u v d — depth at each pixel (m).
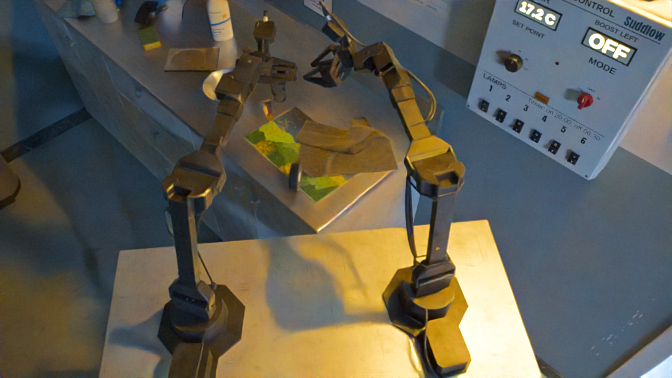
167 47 2.005
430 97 1.156
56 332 2.243
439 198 1.049
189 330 1.206
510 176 1.650
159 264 1.404
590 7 1.082
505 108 1.396
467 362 1.205
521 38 1.239
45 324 2.264
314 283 1.377
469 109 1.611
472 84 1.430
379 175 1.634
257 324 1.305
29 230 2.556
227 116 1.108
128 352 1.256
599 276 1.624
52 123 2.880
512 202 1.712
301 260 1.418
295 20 1.958
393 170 1.657
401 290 1.315
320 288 1.368
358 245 1.450
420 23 1.552
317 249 1.440
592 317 1.756
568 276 1.724
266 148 1.691
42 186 2.723
